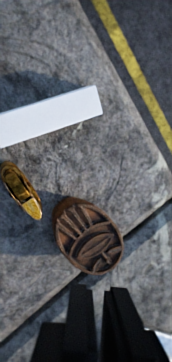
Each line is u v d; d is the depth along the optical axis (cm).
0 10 22.2
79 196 28.9
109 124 27.9
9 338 31.9
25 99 24.5
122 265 33.3
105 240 27.0
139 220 32.8
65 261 30.3
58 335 7.0
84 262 27.3
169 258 35.6
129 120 28.5
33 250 28.7
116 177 29.8
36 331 31.7
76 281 33.1
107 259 27.7
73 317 6.3
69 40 24.5
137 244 33.4
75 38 24.6
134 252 33.4
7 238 27.4
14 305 29.7
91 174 28.7
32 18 23.1
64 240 25.9
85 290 8.1
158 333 36.6
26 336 31.6
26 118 22.5
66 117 23.5
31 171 26.4
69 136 26.8
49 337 6.9
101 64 26.0
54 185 27.6
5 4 22.2
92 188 29.1
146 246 33.7
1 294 28.8
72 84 25.5
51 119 23.2
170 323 38.7
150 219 34.3
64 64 24.9
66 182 28.0
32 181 26.7
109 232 27.2
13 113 22.0
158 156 31.4
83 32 24.7
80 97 23.5
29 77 24.2
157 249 34.5
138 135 29.3
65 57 24.7
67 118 23.6
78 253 26.4
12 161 25.6
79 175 28.2
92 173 28.7
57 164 27.1
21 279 29.1
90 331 6.0
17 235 27.6
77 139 27.1
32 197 23.0
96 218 26.4
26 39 23.3
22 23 22.9
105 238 27.1
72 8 23.9
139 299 35.6
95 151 28.1
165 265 35.6
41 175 26.9
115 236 27.7
